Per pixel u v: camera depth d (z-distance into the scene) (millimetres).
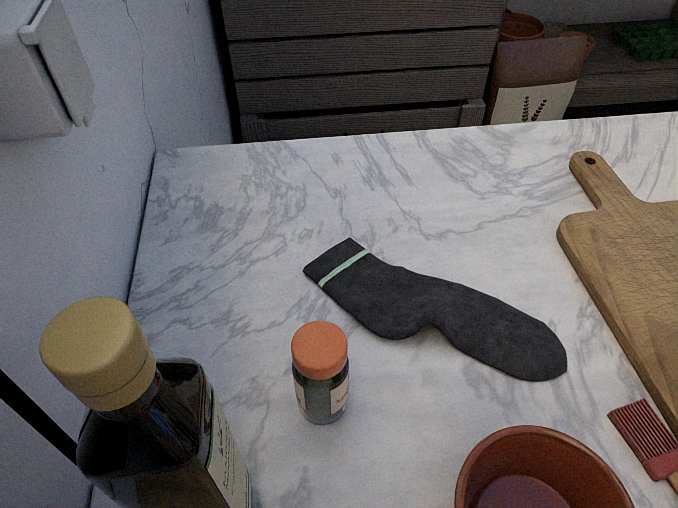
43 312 363
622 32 2128
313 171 652
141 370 206
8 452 308
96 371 185
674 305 498
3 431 305
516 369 462
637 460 417
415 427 435
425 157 670
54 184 397
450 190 629
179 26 939
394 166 659
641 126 715
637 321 486
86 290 438
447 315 483
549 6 2275
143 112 657
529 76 1650
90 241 455
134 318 200
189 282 536
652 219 574
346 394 418
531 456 391
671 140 694
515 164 661
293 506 395
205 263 553
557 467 387
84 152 460
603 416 442
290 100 1547
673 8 2337
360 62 1481
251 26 1365
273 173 650
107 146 518
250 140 1591
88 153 469
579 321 505
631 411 435
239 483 336
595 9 2311
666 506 395
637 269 527
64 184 414
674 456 409
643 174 648
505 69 1633
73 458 295
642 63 2062
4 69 291
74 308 201
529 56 1627
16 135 324
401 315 497
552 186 634
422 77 1542
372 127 1632
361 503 396
